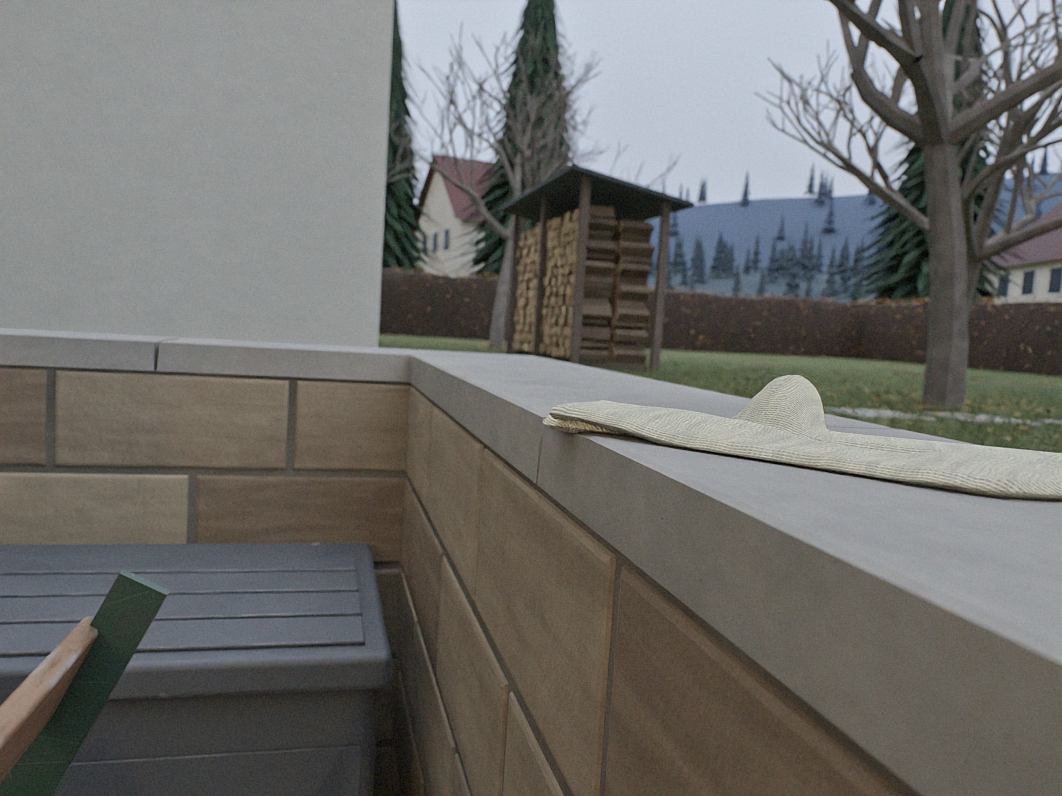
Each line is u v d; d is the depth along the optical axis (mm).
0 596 1052
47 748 360
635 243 7483
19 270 6371
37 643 911
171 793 930
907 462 399
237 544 1361
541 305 8613
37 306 6424
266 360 1417
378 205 6959
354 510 1477
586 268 7372
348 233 6924
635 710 396
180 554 1268
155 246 6582
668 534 369
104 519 1380
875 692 230
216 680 909
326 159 6824
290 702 954
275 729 953
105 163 6439
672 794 352
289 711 955
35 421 1340
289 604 1080
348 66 6794
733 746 304
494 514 728
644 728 385
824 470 412
